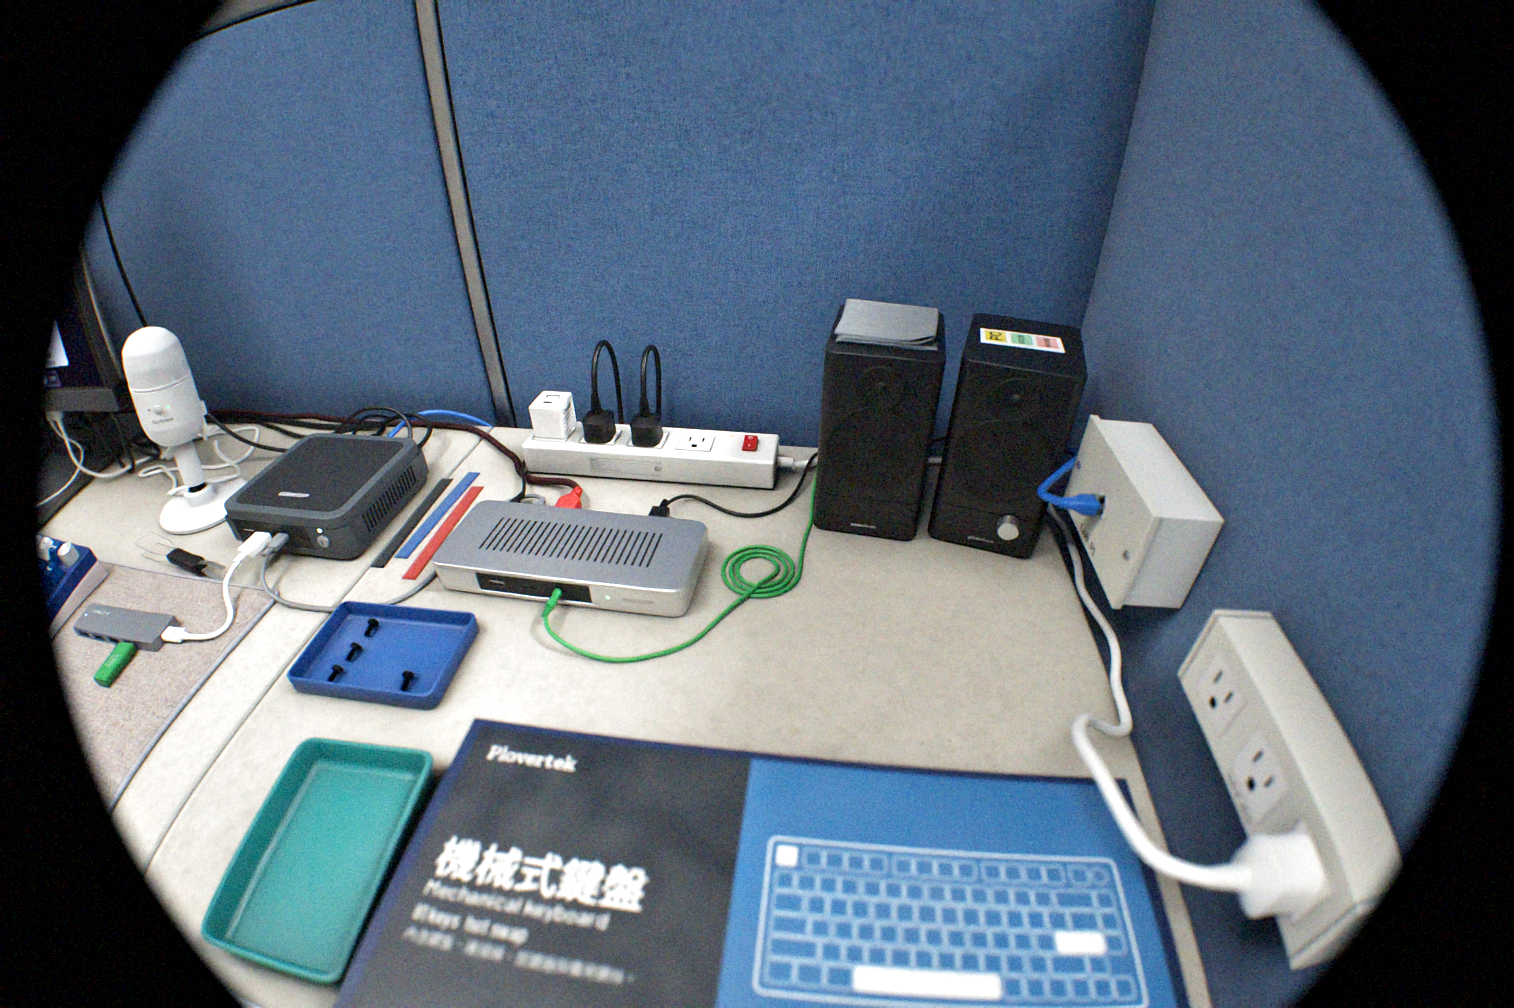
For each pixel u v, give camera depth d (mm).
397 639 438
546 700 403
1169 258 425
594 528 505
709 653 438
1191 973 268
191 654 413
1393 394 229
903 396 464
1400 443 225
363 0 485
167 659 407
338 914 284
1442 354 201
